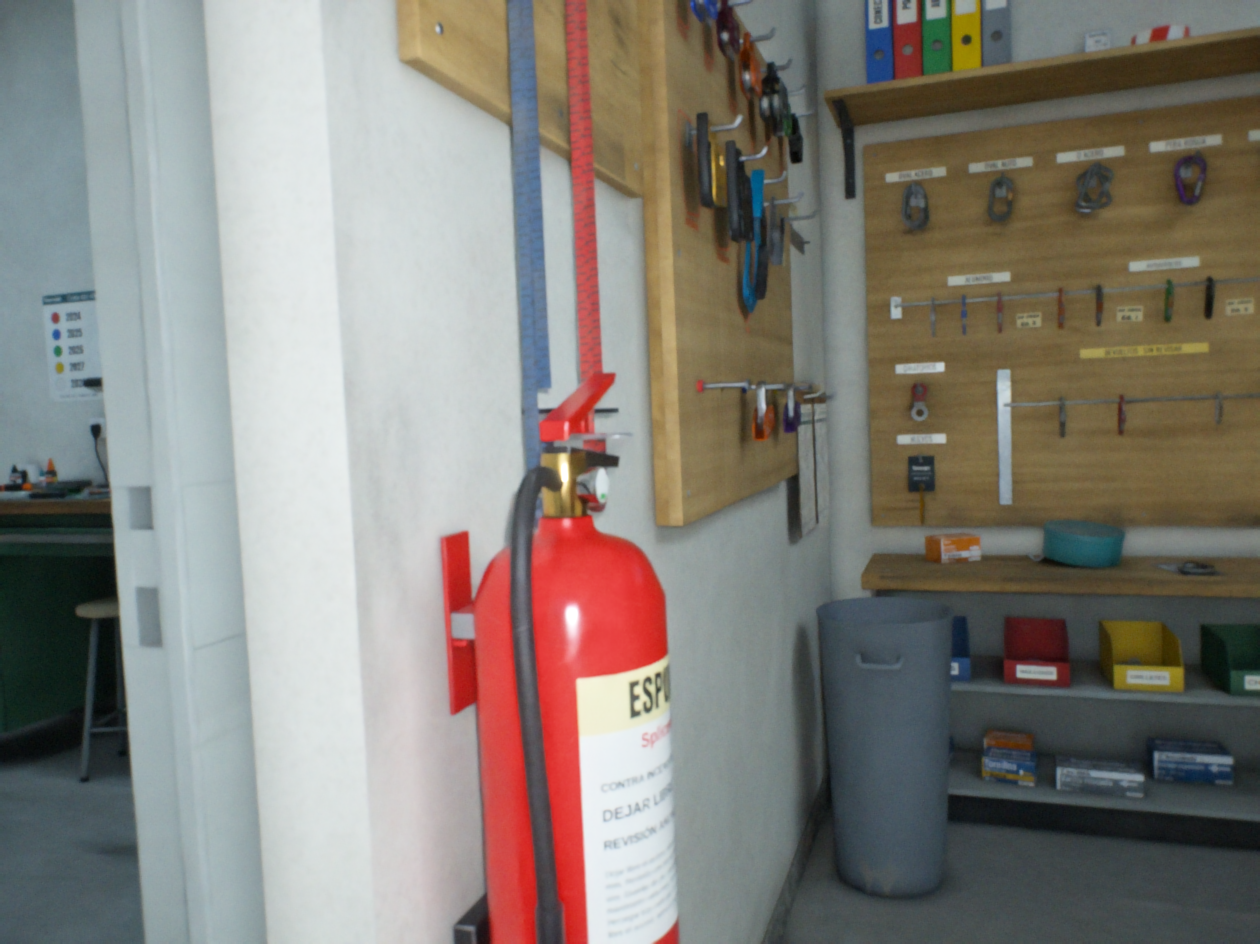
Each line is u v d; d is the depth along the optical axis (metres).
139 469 0.633
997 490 2.691
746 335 1.629
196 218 0.638
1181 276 2.504
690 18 1.324
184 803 0.632
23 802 2.931
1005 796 2.438
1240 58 2.324
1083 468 2.614
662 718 0.708
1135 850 2.328
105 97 0.619
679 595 1.367
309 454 0.648
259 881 0.683
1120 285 2.552
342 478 0.640
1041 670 2.416
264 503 0.663
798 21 2.479
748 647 1.787
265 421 0.657
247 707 0.675
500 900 0.704
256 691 0.677
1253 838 2.306
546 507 0.720
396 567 0.691
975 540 2.597
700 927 1.440
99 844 2.608
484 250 0.827
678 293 1.244
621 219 1.162
